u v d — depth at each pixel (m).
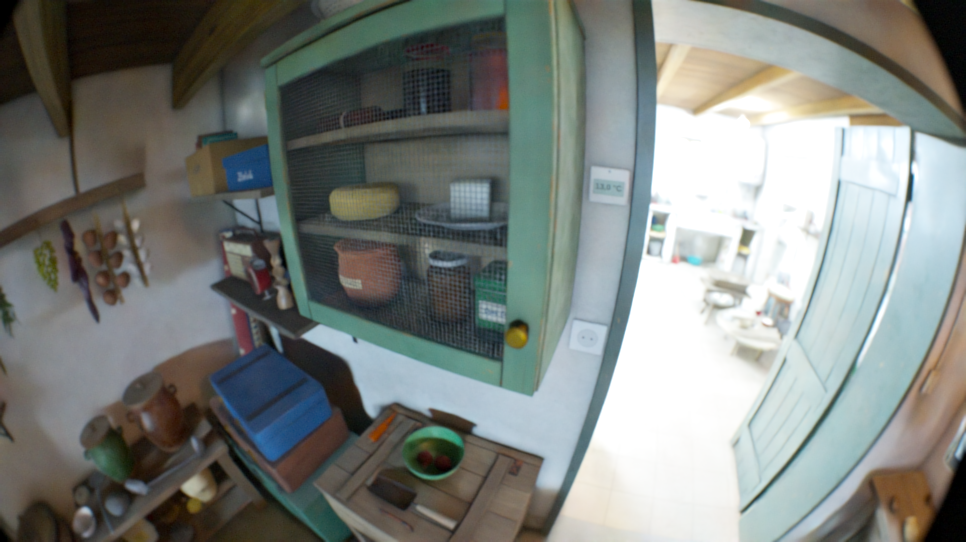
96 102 0.524
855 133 0.489
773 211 2.987
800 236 2.250
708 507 1.054
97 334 0.718
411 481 0.864
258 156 0.654
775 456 0.868
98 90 0.510
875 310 0.435
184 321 1.154
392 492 0.820
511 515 0.747
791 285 2.400
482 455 0.960
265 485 1.207
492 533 0.696
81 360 0.630
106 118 0.598
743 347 2.235
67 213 0.467
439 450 0.974
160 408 0.840
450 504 0.789
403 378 1.114
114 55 0.450
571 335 0.723
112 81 0.555
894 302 0.335
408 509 0.774
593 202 0.597
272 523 1.101
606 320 0.676
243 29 0.501
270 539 1.014
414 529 0.708
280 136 0.530
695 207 4.131
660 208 3.955
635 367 2.221
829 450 0.504
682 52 1.348
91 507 0.420
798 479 0.616
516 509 0.765
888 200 0.361
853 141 0.515
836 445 0.475
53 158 0.411
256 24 0.488
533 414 0.887
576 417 0.817
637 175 0.524
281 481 0.862
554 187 0.350
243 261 1.079
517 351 0.451
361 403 1.363
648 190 0.524
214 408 1.038
